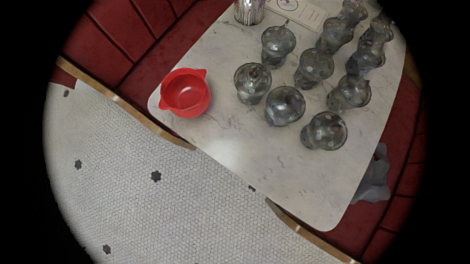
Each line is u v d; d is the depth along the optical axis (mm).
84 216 1125
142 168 1203
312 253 1075
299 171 465
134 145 1238
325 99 508
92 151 1230
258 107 504
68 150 1231
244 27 563
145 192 1168
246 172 466
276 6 580
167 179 1187
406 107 801
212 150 479
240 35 556
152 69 850
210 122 495
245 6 486
